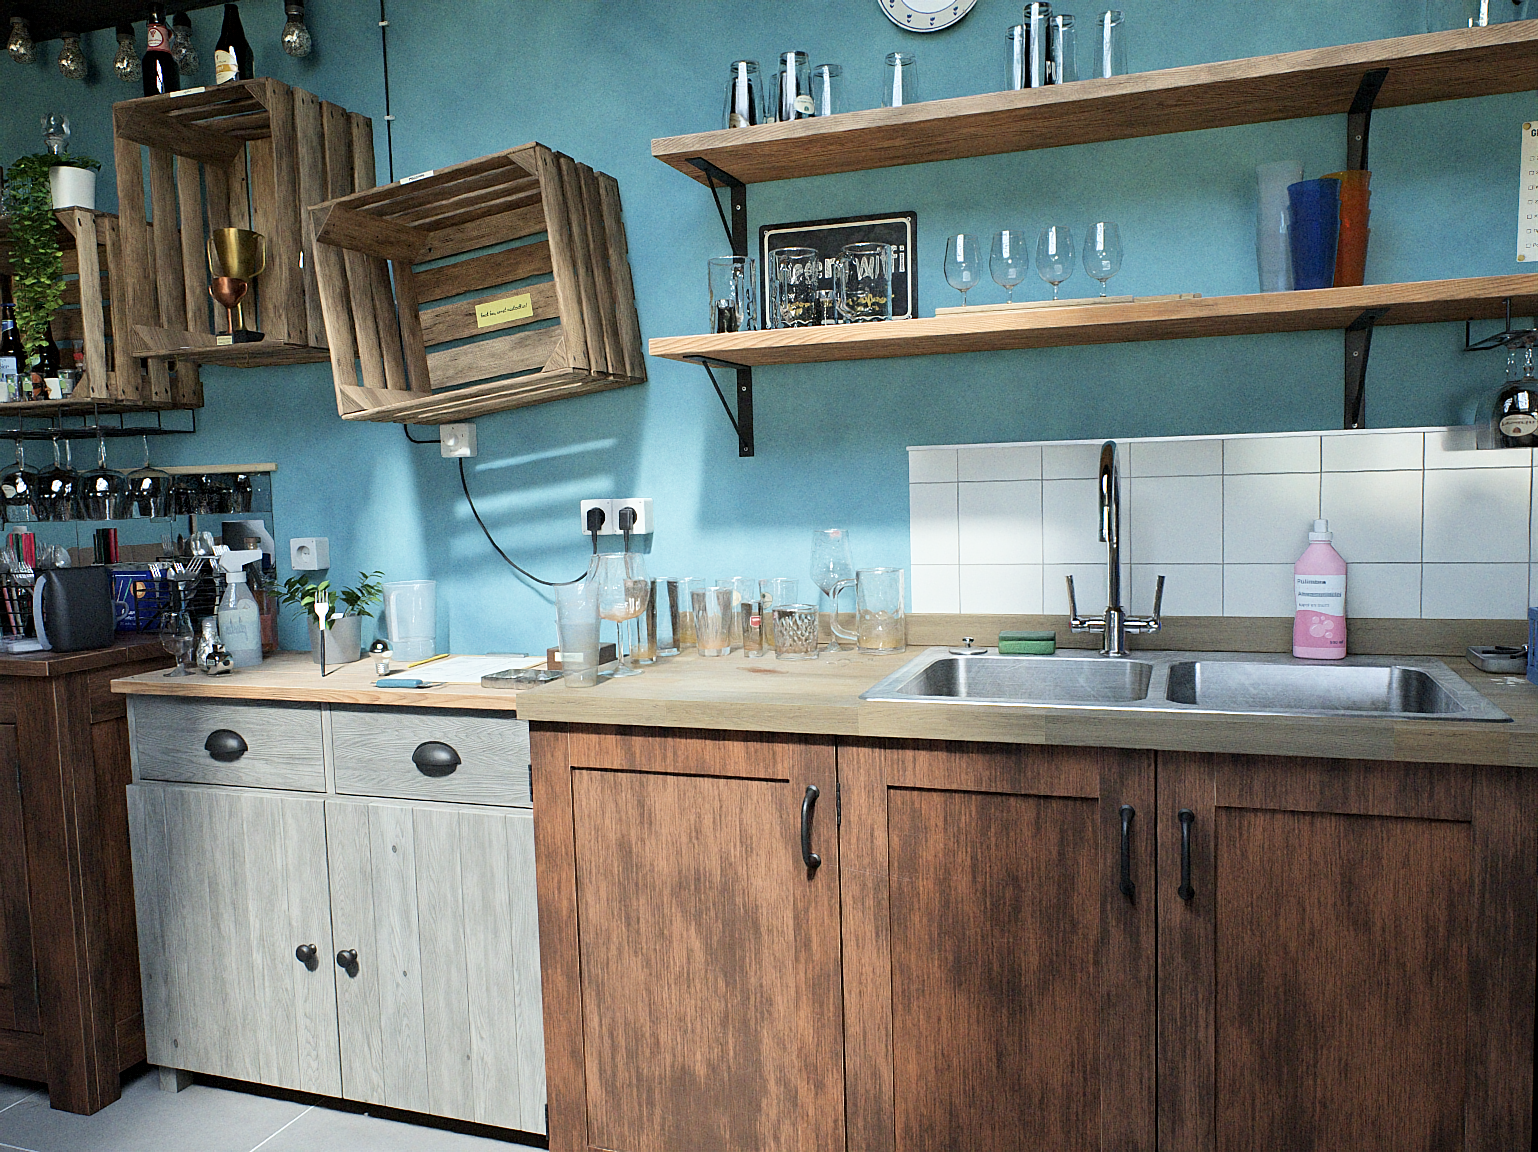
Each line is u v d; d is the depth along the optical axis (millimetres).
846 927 1704
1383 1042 1484
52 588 2349
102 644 2411
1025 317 1814
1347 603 1964
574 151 2370
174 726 2336
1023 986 1632
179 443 2778
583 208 2191
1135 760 1547
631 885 1825
